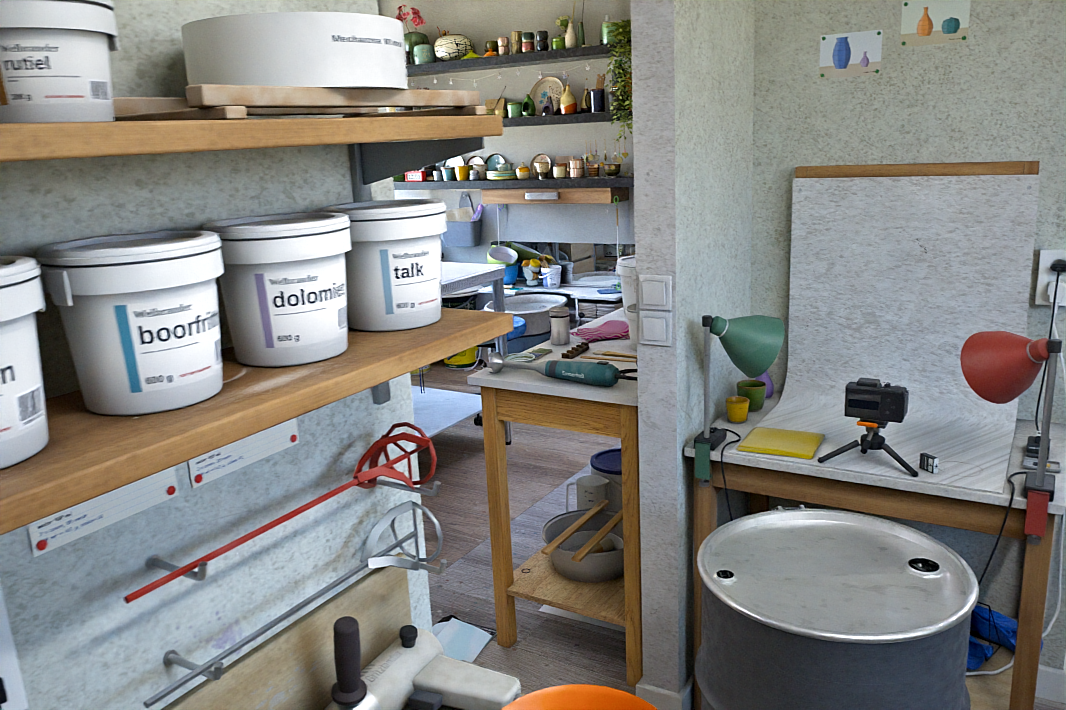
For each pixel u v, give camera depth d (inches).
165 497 33.98
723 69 82.80
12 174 28.05
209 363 27.81
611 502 116.75
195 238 26.81
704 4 77.22
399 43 31.48
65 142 21.13
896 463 75.24
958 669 55.91
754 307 96.59
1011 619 86.69
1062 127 77.73
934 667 54.03
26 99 23.22
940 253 84.15
